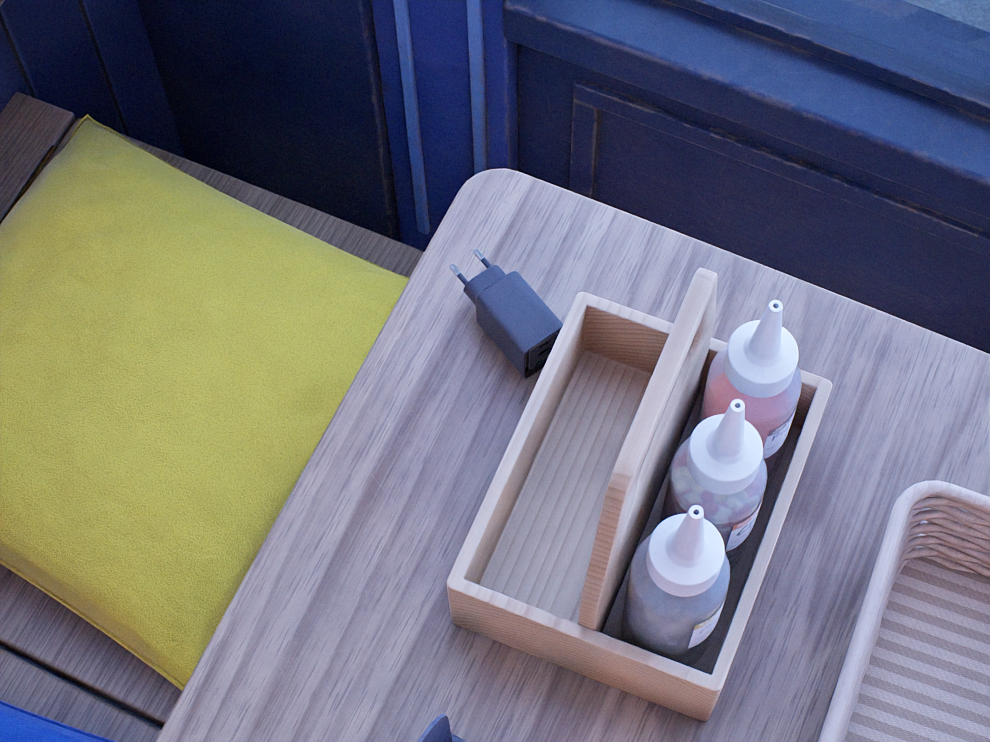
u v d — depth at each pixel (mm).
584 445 970
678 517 804
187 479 1173
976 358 1003
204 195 1307
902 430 981
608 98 1451
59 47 1502
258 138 1746
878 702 897
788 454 966
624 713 903
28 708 1195
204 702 907
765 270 1034
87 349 1216
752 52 1333
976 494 880
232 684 912
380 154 1663
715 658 908
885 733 889
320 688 911
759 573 872
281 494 1198
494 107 1519
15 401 1203
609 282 1030
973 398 990
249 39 1580
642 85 1369
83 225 1268
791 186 1453
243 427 1197
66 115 1446
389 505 962
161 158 1423
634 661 852
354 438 982
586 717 902
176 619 1151
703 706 873
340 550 949
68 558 1162
